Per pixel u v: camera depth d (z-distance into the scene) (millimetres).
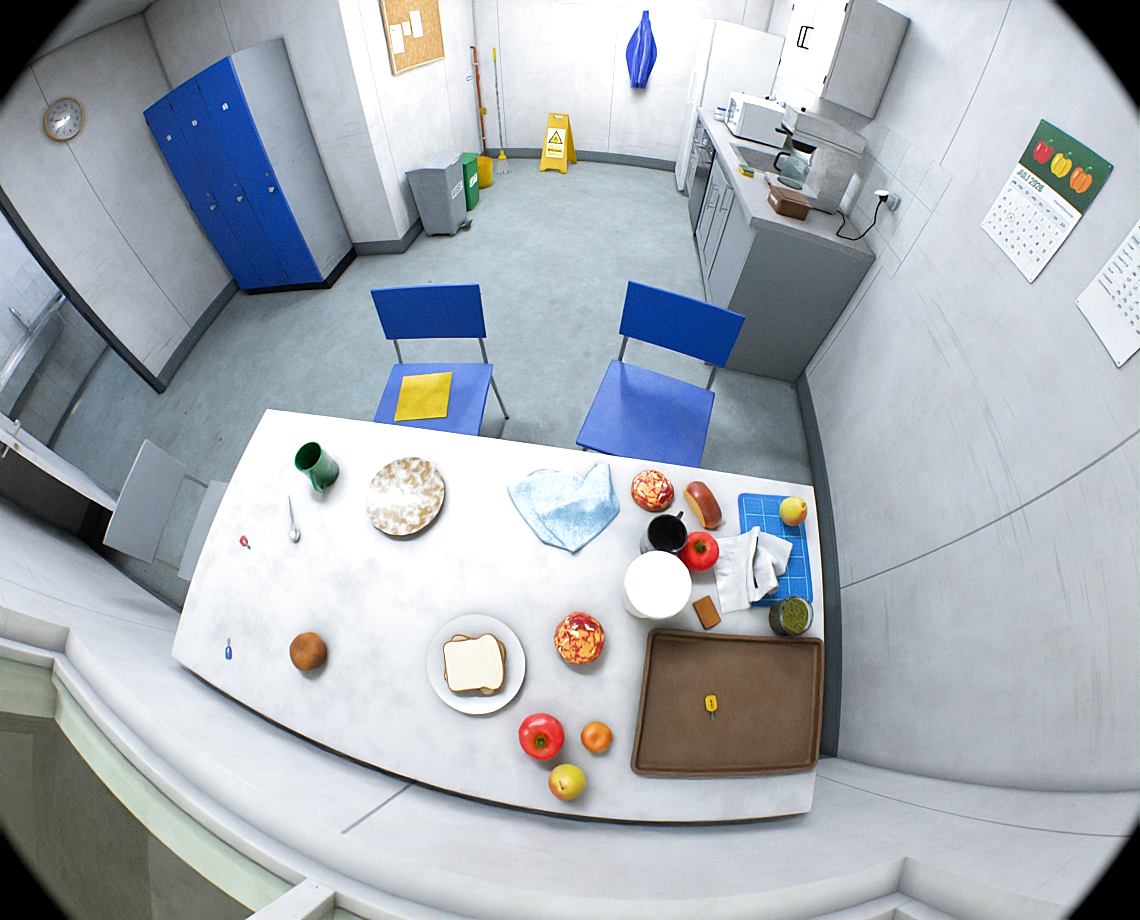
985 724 499
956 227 745
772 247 1356
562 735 592
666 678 683
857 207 1308
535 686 679
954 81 509
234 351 2161
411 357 2064
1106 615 266
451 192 2384
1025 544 539
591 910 310
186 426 1855
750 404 1941
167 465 972
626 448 1267
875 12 589
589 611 750
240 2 730
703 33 1883
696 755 608
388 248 2565
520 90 2874
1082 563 360
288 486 864
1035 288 490
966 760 506
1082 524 376
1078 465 401
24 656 242
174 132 1098
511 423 1855
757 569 760
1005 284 594
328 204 2107
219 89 971
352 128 1686
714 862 414
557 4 2027
